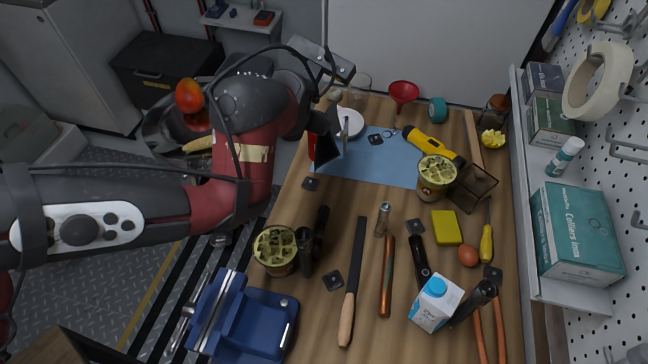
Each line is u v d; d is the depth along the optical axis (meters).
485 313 0.728
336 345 0.688
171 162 1.359
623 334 0.424
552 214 0.475
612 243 0.451
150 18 1.987
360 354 0.679
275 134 0.478
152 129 1.422
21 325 1.557
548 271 0.460
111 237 0.361
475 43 0.946
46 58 1.745
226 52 2.065
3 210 0.305
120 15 1.891
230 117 0.434
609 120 0.537
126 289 1.658
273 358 0.634
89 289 1.656
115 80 1.949
